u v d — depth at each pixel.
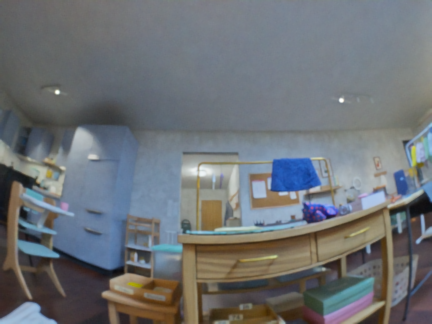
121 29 1.688
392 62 2.005
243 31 1.826
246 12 1.647
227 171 5.475
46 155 2.712
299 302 0.815
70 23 1.476
